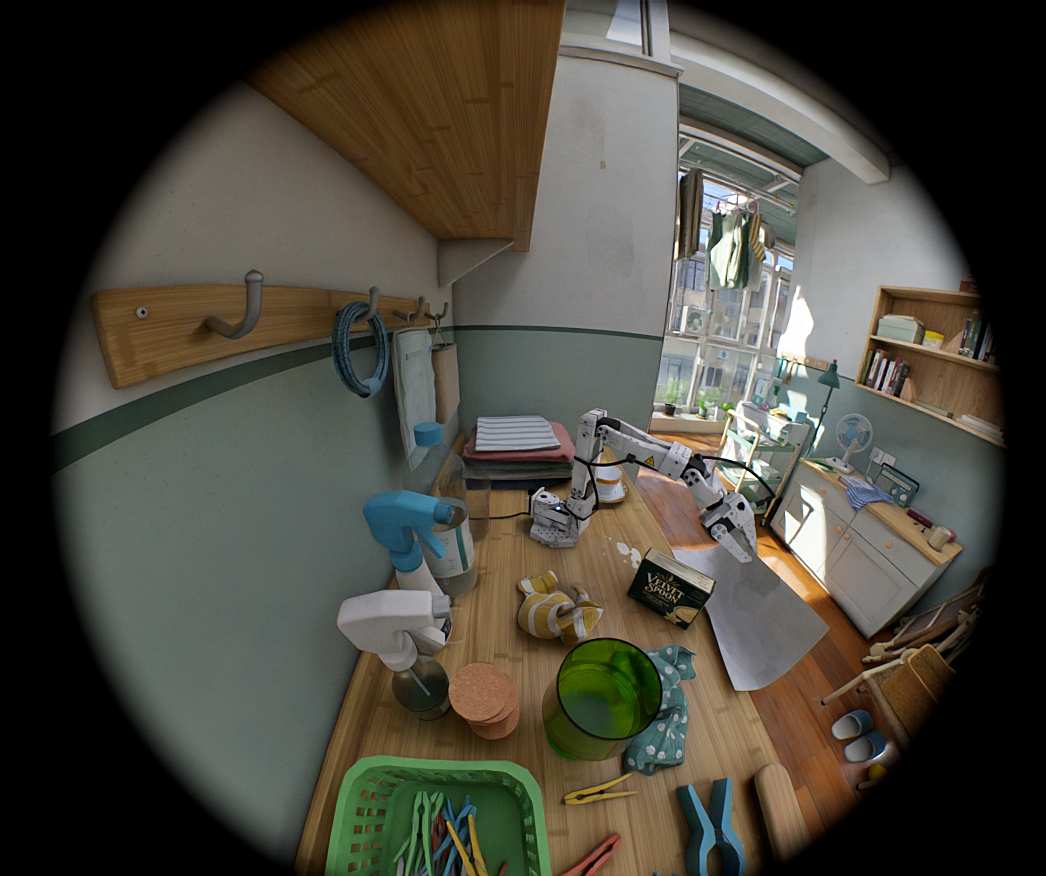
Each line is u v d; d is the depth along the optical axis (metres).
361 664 0.250
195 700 0.072
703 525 0.341
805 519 1.318
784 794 0.113
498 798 0.167
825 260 1.224
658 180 0.549
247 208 0.103
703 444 3.057
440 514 0.224
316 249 0.184
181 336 0.081
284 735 0.125
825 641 0.855
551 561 0.475
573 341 0.776
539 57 0.087
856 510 0.954
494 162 0.227
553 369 0.814
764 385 1.880
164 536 0.081
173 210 0.057
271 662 0.139
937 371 0.641
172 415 0.088
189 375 0.096
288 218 0.141
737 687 0.245
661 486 2.208
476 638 0.340
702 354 3.186
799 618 0.229
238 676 0.107
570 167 0.542
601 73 0.389
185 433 0.097
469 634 0.345
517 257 0.663
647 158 0.519
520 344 0.777
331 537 0.245
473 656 0.316
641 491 2.139
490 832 0.137
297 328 0.173
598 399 0.860
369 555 0.321
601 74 0.391
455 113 0.141
